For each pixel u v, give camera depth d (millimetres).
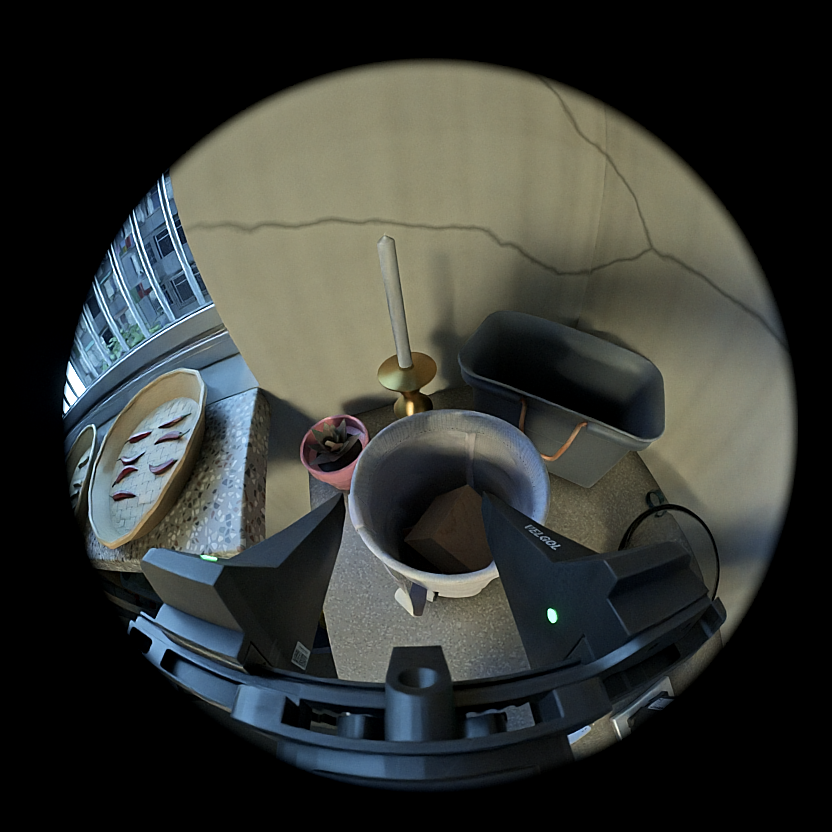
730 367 173
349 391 398
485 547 197
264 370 327
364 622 252
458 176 218
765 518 133
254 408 316
